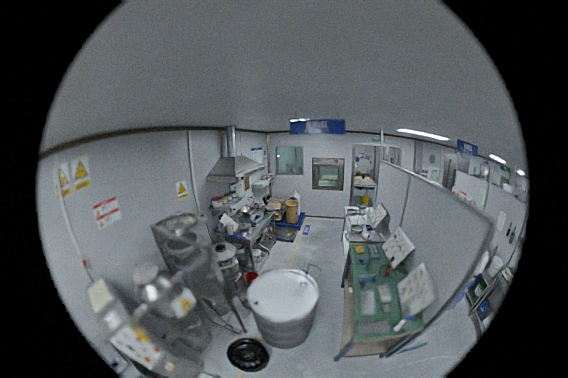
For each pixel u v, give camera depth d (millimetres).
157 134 1288
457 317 581
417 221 1219
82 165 469
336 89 791
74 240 332
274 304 1116
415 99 632
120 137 845
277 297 1193
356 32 243
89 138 495
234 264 1913
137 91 394
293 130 1727
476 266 290
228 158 2383
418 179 1254
